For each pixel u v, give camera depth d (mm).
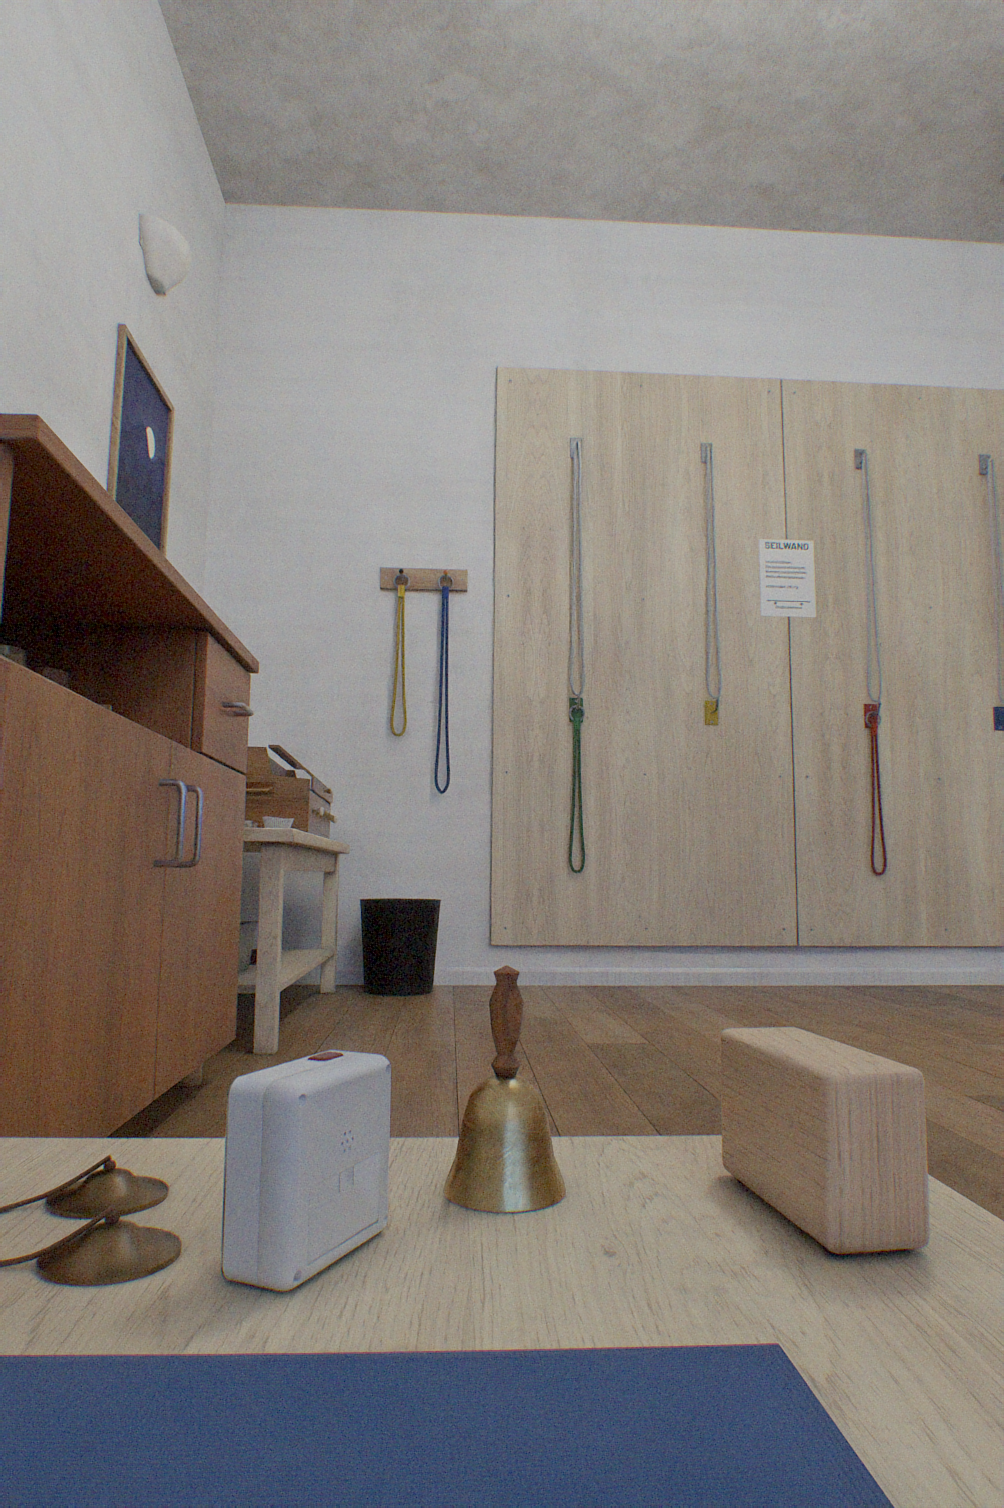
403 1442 295
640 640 3463
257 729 3368
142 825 1209
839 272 3722
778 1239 478
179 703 1498
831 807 3430
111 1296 405
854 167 3386
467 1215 510
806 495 3571
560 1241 474
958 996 3065
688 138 3265
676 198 3561
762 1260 452
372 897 3321
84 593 1331
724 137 3257
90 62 2259
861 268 3730
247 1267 414
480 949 3321
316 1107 430
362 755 3379
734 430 3586
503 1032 552
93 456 2349
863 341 3691
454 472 3527
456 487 3521
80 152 2216
